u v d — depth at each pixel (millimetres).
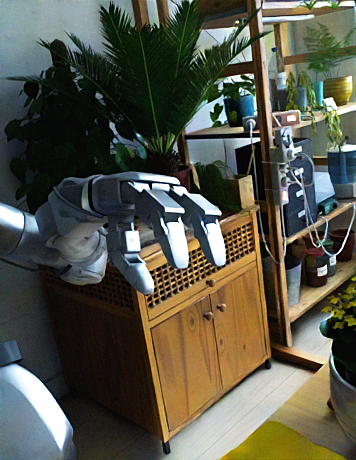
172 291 1644
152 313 1587
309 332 2333
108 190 494
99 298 1715
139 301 1542
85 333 1858
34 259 686
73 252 632
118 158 1794
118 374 1778
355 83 2867
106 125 1785
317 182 3235
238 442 1719
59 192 573
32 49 1884
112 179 491
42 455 285
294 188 2090
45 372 2071
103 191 501
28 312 1987
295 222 2120
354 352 557
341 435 642
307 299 2302
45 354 2062
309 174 2157
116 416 1952
